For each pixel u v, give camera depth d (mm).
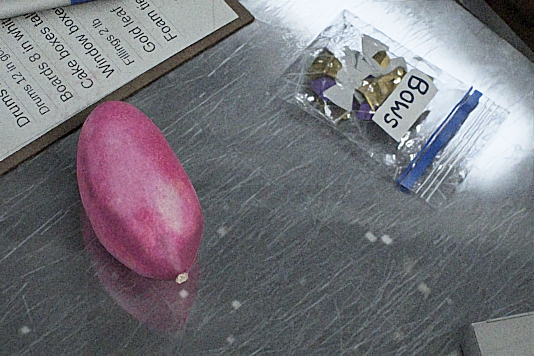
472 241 998
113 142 932
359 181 1016
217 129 1030
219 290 959
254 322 948
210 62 1062
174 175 929
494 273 985
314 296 963
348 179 1016
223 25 1077
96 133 939
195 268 966
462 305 969
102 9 1075
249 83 1055
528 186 1027
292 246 982
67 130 1014
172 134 1024
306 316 954
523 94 1073
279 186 1008
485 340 912
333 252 983
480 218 1009
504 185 1026
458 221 1006
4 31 1056
